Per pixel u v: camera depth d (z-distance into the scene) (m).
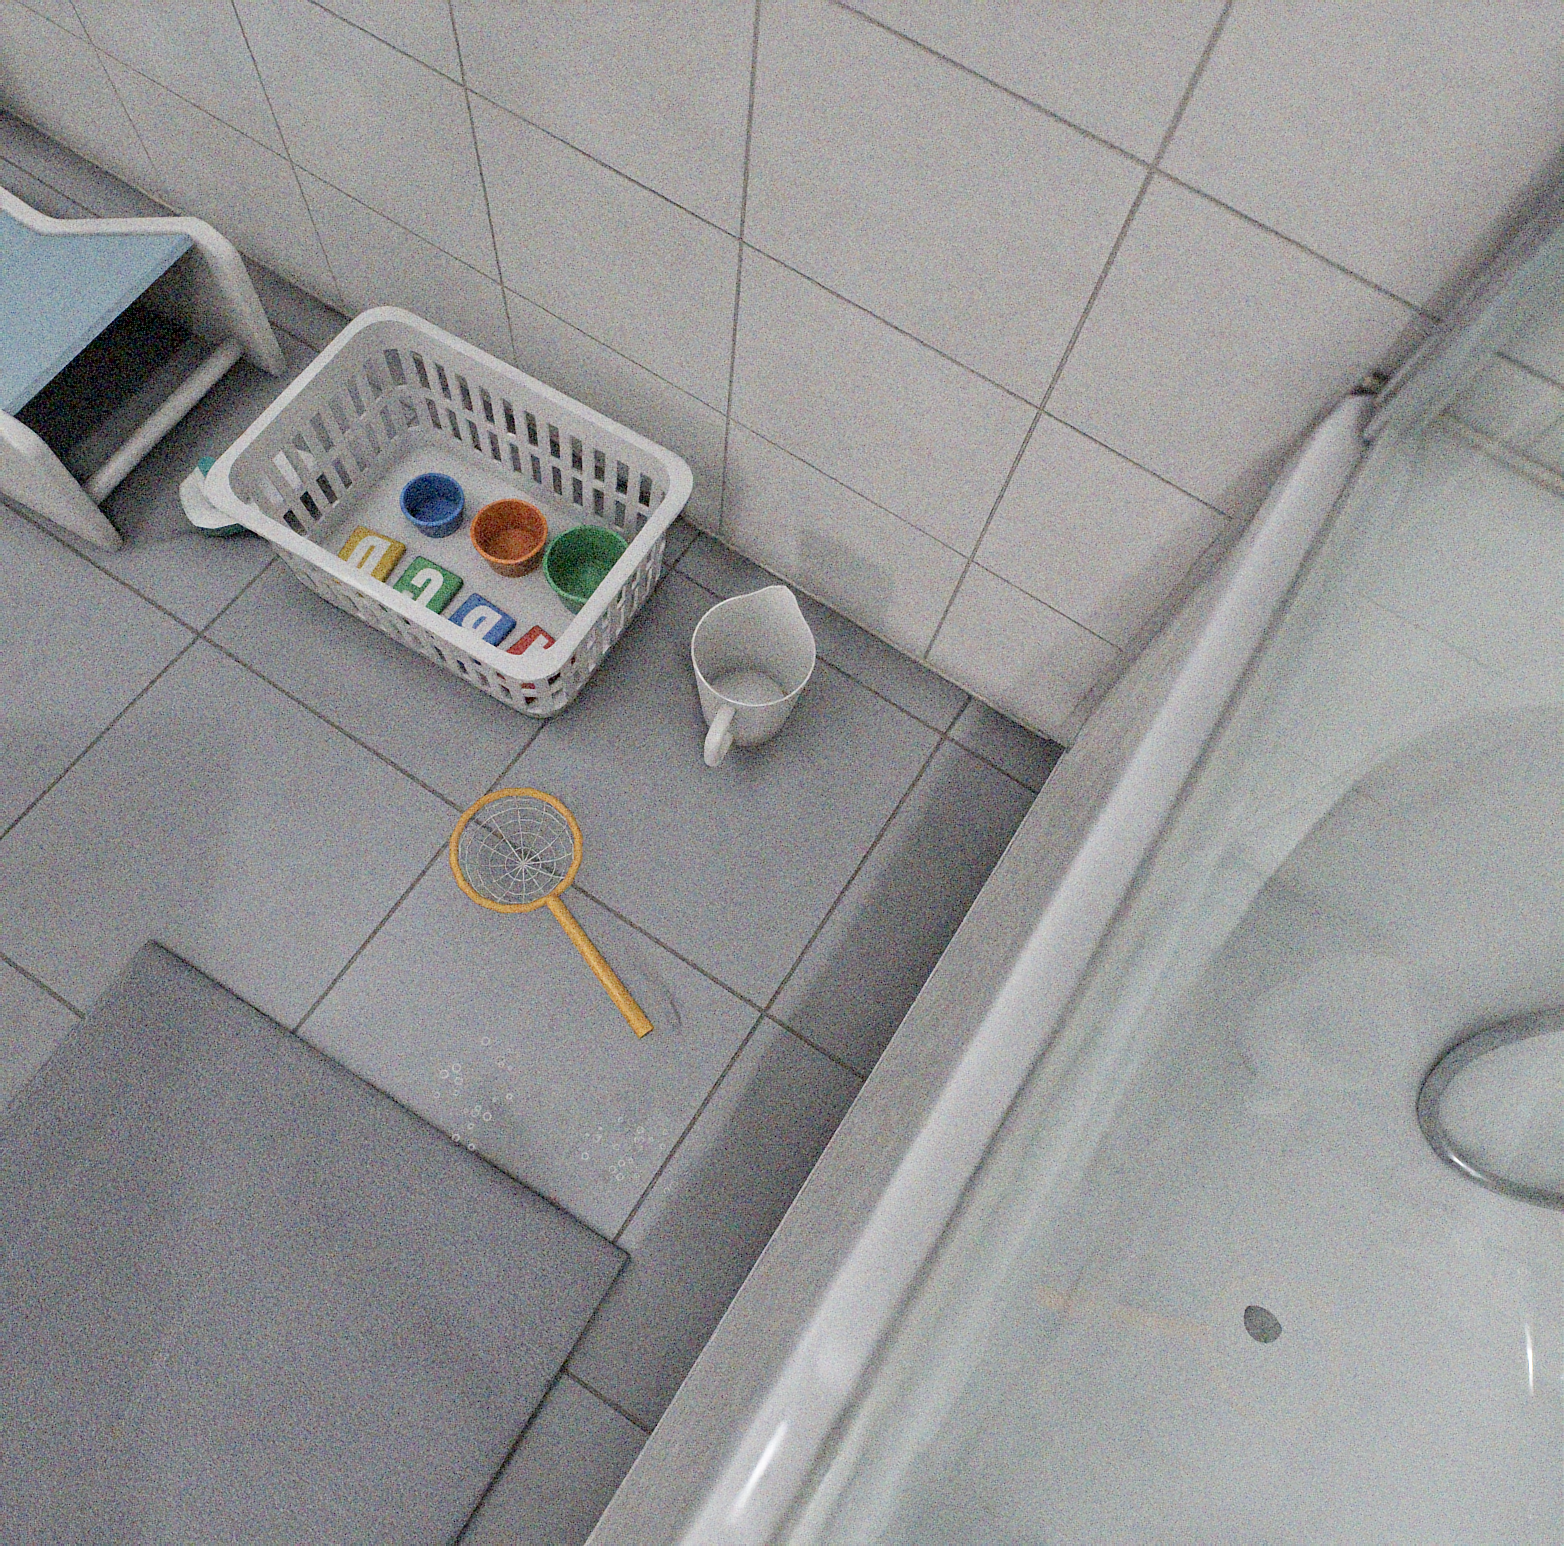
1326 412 0.655
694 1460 0.569
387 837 1.037
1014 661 1.055
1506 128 0.488
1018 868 0.823
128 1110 0.928
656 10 0.690
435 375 1.087
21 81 1.234
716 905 1.042
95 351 1.199
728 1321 0.801
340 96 0.936
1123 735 0.718
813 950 1.035
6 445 0.962
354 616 1.109
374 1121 0.940
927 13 0.595
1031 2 0.560
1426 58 0.484
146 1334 0.872
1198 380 0.686
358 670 1.094
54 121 1.267
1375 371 0.615
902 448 0.897
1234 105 0.545
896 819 1.088
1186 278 0.635
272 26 0.911
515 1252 0.914
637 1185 0.949
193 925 0.993
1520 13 0.453
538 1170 0.946
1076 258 0.665
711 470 1.084
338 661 1.095
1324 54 0.505
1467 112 0.492
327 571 0.945
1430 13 0.470
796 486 1.025
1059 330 0.715
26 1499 0.826
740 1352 0.651
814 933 1.041
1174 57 0.542
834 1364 0.421
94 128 1.227
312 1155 0.927
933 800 1.099
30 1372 0.856
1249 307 0.627
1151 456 0.757
